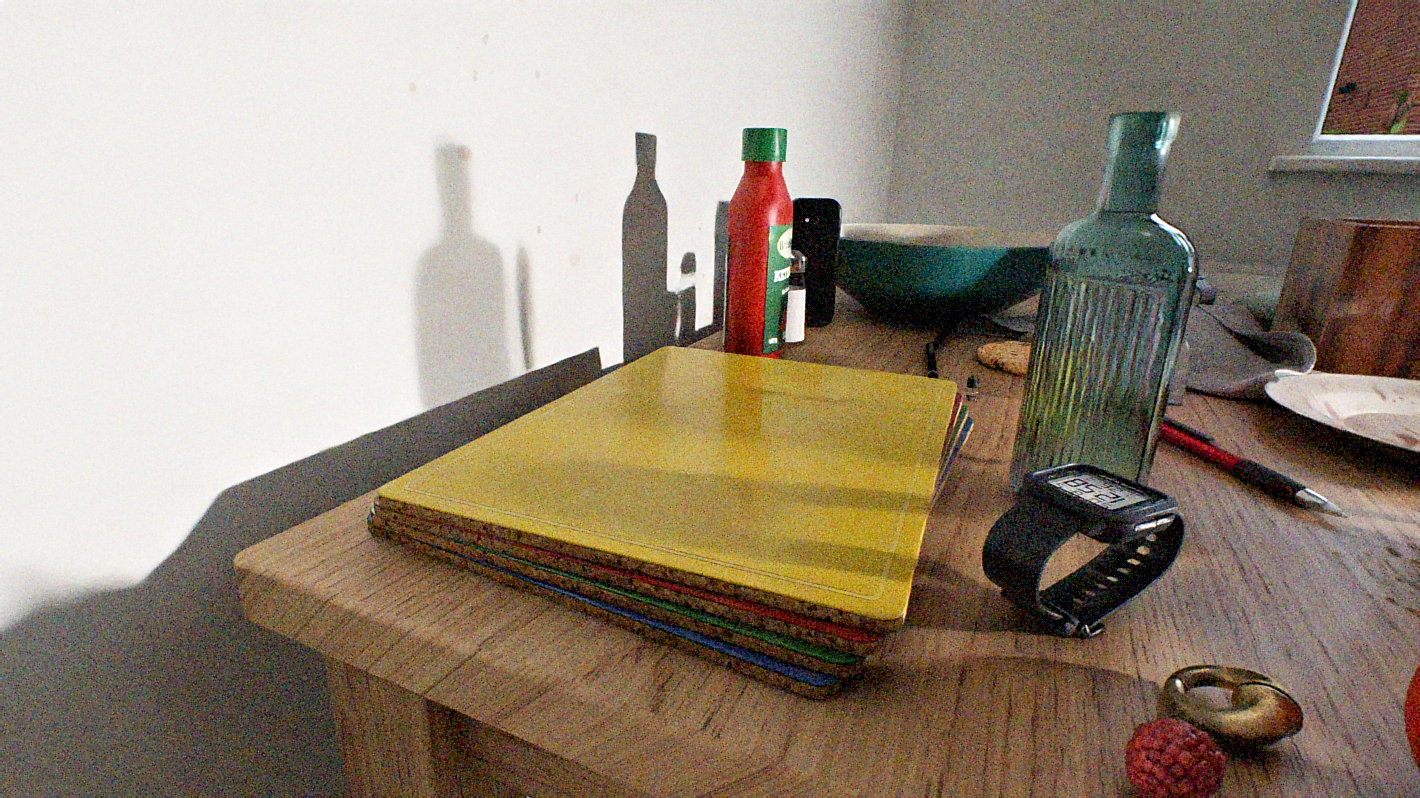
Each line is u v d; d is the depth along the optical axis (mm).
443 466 317
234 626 326
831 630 220
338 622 263
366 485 382
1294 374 517
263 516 331
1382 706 219
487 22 409
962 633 249
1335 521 339
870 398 428
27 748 261
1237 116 1227
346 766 329
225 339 303
